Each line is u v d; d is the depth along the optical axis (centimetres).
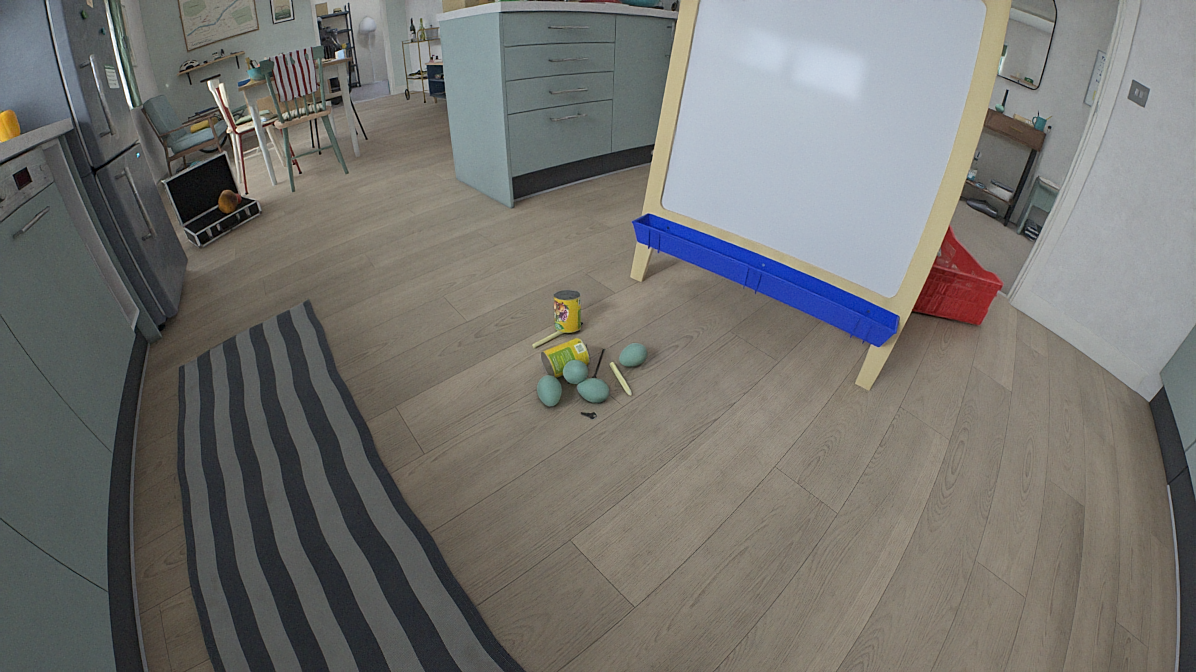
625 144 212.9
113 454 65.6
